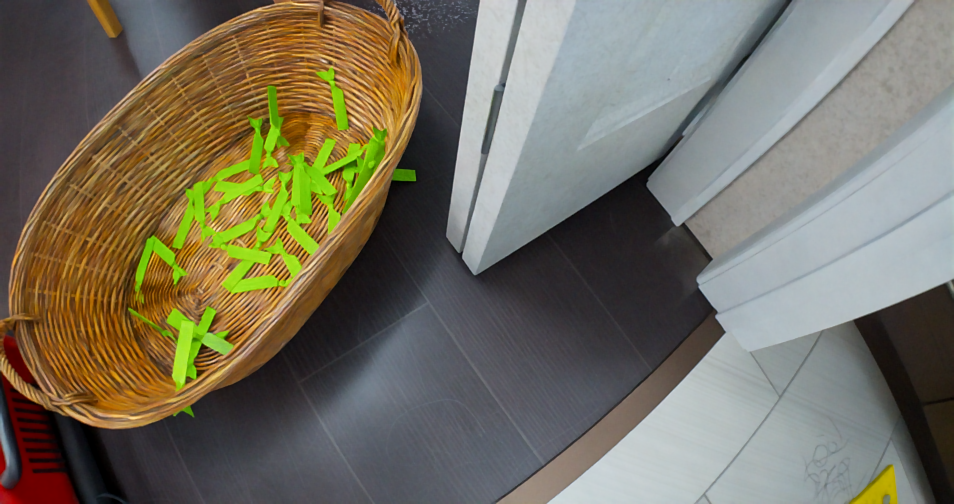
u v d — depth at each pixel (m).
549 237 0.565
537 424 0.466
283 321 0.374
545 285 0.537
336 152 0.579
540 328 0.514
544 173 0.337
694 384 0.497
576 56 0.203
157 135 0.460
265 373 0.461
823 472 0.447
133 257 0.484
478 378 0.483
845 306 0.340
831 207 0.319
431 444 0.448
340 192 0.555
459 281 0.529
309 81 0.570
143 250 0.494
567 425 0.468
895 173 0.239
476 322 0.510
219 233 0.513
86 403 0.286
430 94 0.648
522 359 0.496
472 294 0.524
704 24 0.278
